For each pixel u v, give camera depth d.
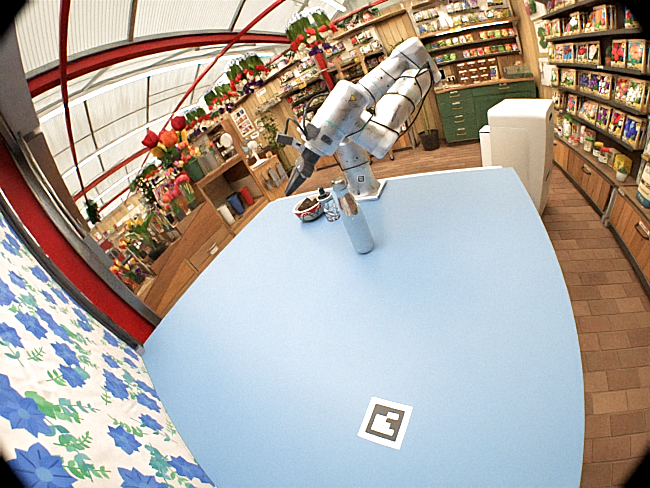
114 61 0.743
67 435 0.112
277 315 0.630
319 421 0.344
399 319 0.457
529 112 0.751
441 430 0.248
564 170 1.317
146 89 2.274
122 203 6.871
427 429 0.260
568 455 0.104
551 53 0.925
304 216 0.978
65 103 0.643
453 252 0.527
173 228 1.653
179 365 0.610
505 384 0.249
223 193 2.586
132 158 3.068
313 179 4.122
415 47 0.494
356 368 0.409
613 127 0.564
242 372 0.506
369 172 0.922
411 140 3.439
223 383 0.495
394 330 0.442
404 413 0.299
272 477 0.269
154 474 0.188
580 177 1.032
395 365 0.380
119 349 0.597
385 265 0.606
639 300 0.404
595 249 0.766
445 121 2.573
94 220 3.575
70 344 0.315
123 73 1.656
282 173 2.688
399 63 0.556
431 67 0.540
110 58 0.695
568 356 0.209
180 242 1.648
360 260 0.669
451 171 0.854
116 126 2.259
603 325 0.509
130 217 7.193
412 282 0.519
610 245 0.697
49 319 0.293
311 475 0.259
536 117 0.724
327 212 0.903
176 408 0.463
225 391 0.472
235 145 4.869
